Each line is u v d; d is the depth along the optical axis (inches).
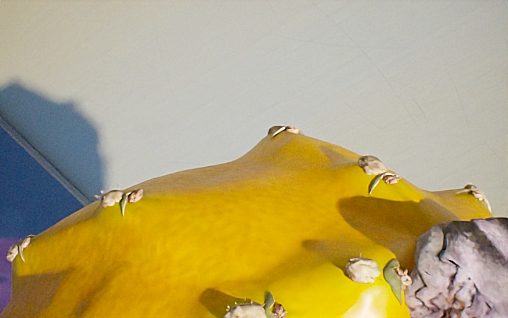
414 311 2.95
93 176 11.23
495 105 9.97
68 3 9.35
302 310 2.87
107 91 10.21
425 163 10.70
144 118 10.47
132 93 10.21
